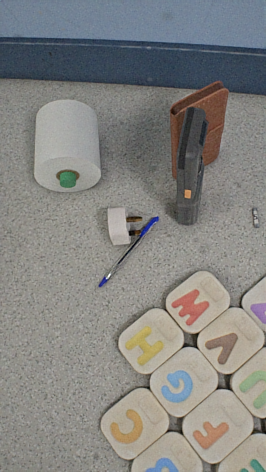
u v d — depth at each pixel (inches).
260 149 24.31
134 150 25.20
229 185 23.54
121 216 21.04
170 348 19.45
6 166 25.75
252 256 21.68
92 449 18.65
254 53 22.90
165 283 21.58
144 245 22.58
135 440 18.28
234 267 21.54
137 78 26.62
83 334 20.93
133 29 23.72
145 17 22.74
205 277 20.68
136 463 17.85
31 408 19.68
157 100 26.64
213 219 22.78
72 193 24.41
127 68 25.90
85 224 23.48
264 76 24.31
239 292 20.97
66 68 26.87
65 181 22.13
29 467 18.57
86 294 21.78
